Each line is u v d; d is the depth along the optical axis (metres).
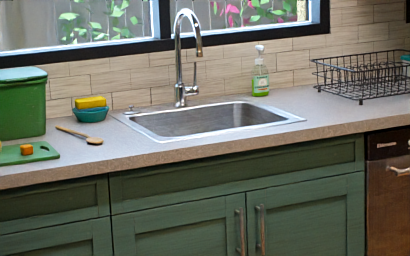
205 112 3.341
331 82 3.526
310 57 3.644
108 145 2.839
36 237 2.681
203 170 2.872
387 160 3.132
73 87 3.268
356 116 3.080
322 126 2.965
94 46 3.281
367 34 3.733
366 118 3.046
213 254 2.946
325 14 3.645
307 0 3.708
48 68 3.217
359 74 3.511
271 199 2.986
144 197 2.799
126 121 3.139
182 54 3.416
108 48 3.303
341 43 3.691
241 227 2.909
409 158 3.169
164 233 2.859
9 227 2.642
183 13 3.187
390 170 3.142
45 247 2.698
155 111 3.277
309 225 3.076
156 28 3.400
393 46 3.797
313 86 3.487
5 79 2.894
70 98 3.271
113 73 3.319
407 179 3.183
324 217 3.095
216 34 3.467
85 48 3.268
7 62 3.163
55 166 2.628
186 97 3.456
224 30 3.552
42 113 2.982
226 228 2.938
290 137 2.923
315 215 3.078
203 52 3.449
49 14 5.927
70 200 2.710
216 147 2.821
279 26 3.600
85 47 3.268
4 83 2.896
